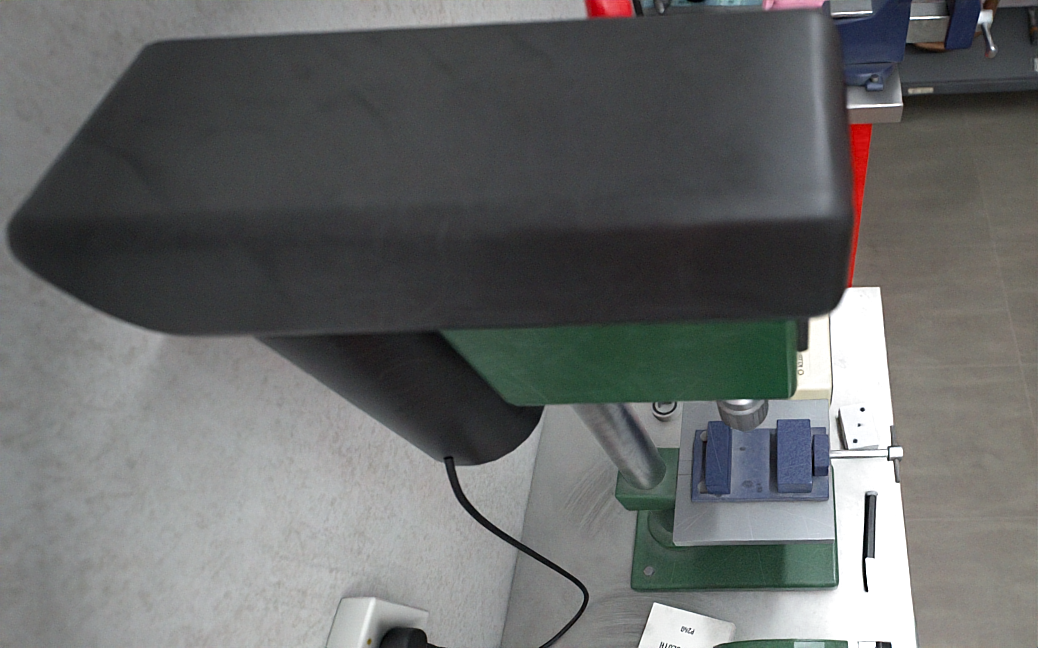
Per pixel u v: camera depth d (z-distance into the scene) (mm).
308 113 241
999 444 1801
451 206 215
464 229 217
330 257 227
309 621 474
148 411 359
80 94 327
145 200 222
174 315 261
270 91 248
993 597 1602
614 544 822
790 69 239
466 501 461
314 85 249
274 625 442
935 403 1873
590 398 378
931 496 1737
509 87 242
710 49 247
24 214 221
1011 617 1577
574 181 216
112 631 338
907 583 780
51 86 314
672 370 347
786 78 237
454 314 261
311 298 250
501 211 214
